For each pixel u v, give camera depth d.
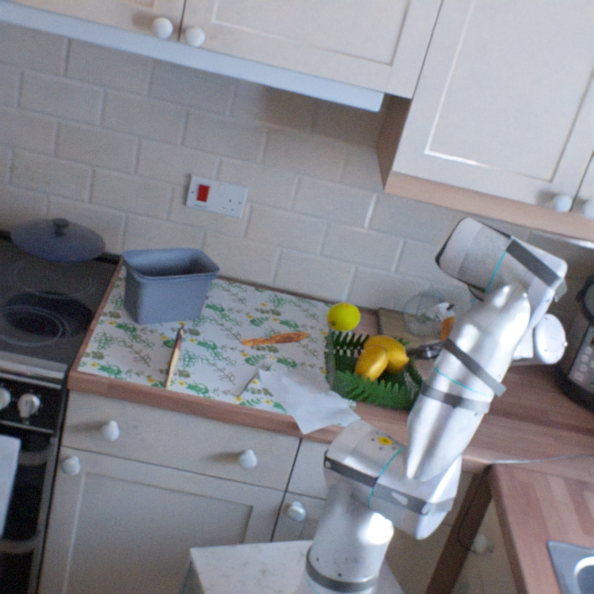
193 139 2.320
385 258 2.452
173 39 1.904
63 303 2.200
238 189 2.366
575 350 2.320
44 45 2.225
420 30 1.884
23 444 2.016
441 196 2.050
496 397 2.267
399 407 2.111
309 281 2.488
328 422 2.000
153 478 2.081
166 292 2.155
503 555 1.887
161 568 2.206
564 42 1.892
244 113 2.287
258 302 2.410
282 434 2.019
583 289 2.393
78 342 2.068
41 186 2.386
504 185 2.026
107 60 2.238
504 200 2.050
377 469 1.522
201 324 2.242
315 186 2.368
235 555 1.854
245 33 1.895
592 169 2.005
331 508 1.587
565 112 1.957
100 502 2.122
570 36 1.887
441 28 1.881
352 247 2.440
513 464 2.027
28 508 2.095
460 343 1.478
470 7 1.861
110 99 2.280
